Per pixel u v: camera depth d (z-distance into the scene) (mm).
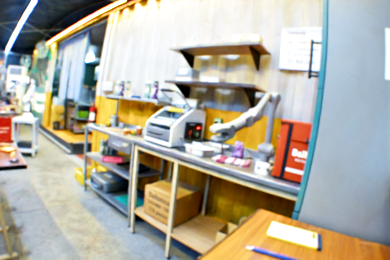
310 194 572
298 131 1035
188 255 1627
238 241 453
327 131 545
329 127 542
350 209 501
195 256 1626
